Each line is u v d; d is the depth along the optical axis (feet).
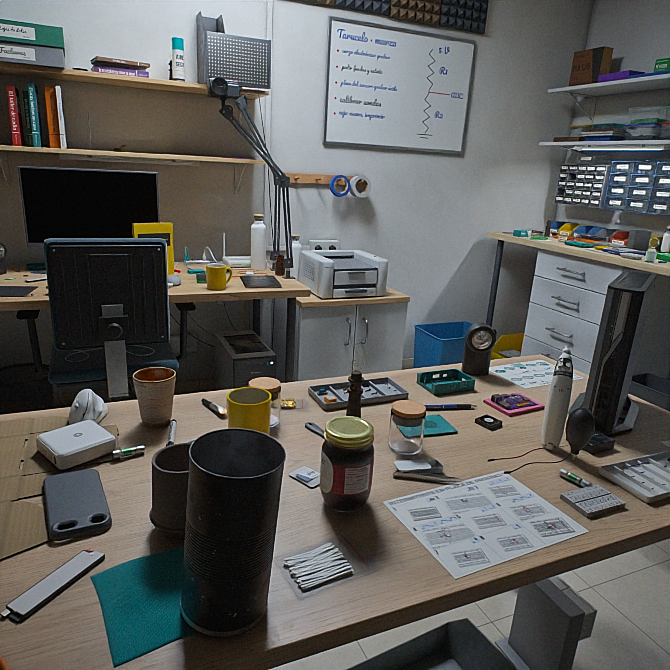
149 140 8.356
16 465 2.904
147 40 7.949
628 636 5.132
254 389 3.334
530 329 10.443
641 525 2.714
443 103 10.103
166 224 7.560
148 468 2.964
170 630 1.957
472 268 11.556
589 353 9.225
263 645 1.922
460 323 11.610
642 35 9.889
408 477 3.005
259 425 3.164
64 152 7.283
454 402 4.035
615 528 2.679
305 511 2.674
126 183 7.699
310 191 9.623
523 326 12.651
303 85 9.025
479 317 12.040
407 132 9.991
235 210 9.199
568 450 3.420
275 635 1.965
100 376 6.717
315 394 3.911
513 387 4.384
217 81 6.787
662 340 9.458
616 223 10.662
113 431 3.315
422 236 10.824
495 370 4.735
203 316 9.349
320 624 2.023
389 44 9.364
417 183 10.422
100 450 2.997
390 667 4.573
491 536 2.565
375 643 4.902
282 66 8.803
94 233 7.729
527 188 11.498
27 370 8.653
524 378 4.586
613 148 9.582
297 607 2.094
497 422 3.709
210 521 1.794
